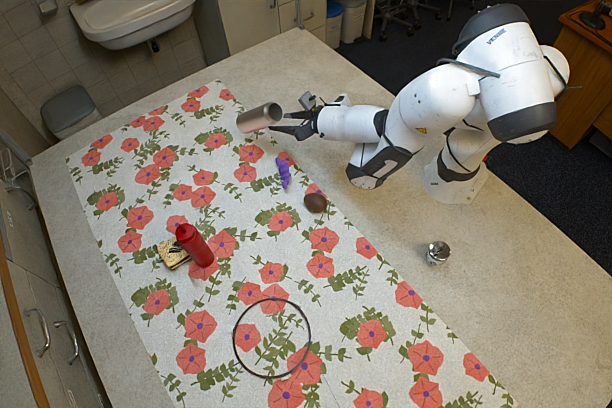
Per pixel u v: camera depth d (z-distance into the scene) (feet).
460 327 2.878
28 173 5.000
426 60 8.483
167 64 7.310
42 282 3.368
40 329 2.824
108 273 3.207
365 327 2.892
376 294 3.041
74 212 3.579
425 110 1.820
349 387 2.654
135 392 2.657
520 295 2.999
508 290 3.029
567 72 1.736
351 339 2.841
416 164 3.796
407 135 2.105
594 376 2.592
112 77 6.716
